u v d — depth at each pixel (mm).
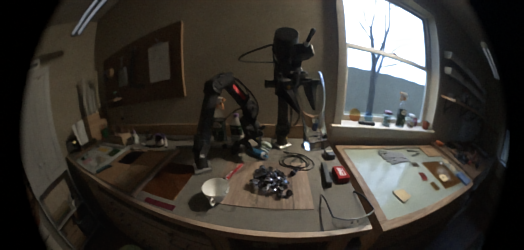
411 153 790
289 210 457
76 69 620
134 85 907
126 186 484
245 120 771
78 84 714
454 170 455
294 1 671
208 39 811
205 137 625
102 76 949
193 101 984
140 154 764
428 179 503
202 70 895
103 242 662
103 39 771
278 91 375
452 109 691
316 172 642
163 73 854
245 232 380
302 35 758
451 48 451
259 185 573
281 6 695
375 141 956
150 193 486
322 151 815
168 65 830
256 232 381
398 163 706
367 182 604
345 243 435
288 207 465
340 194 502
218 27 776
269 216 437
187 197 498
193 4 706
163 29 760
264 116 978
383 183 576
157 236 572
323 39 751
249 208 469
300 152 814
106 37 766
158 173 617
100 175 504
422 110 889
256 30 772
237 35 792
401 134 890
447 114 731
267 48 812
